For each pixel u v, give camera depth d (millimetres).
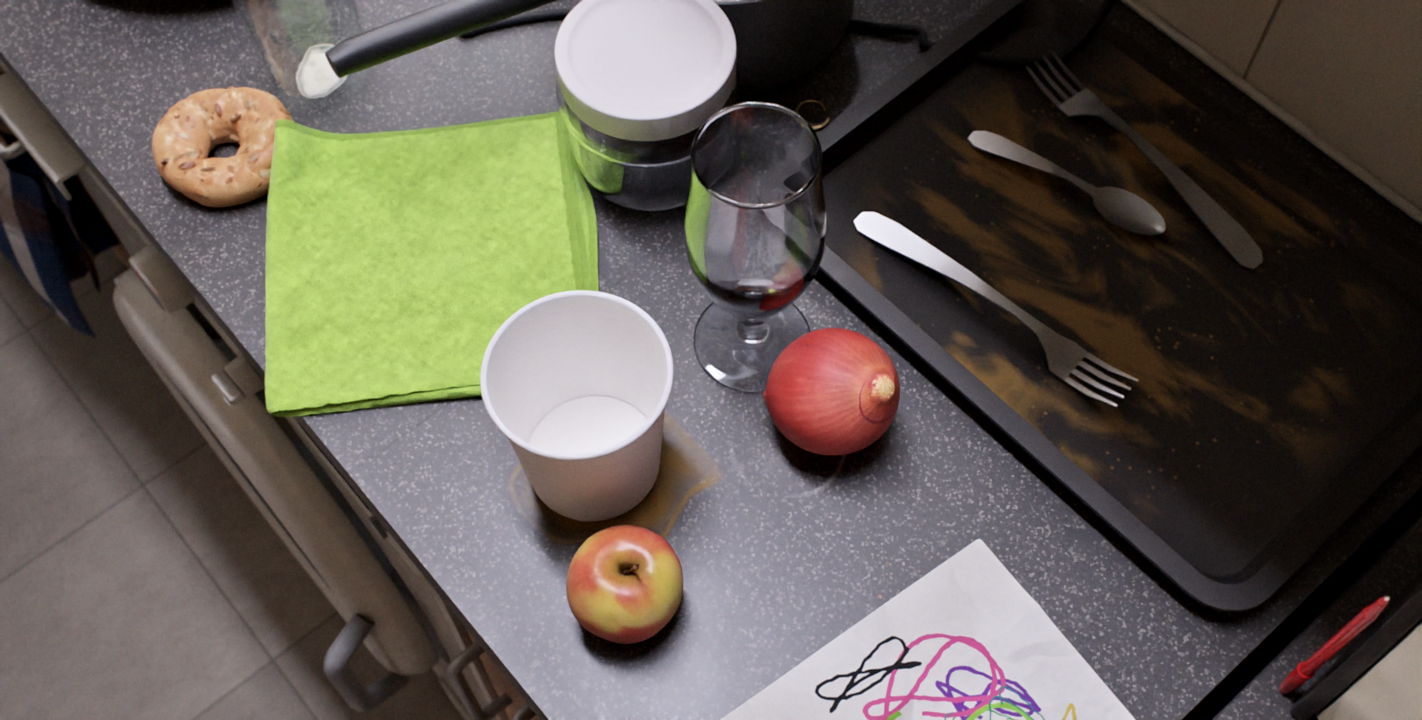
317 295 870
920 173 913
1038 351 852
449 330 858
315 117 944
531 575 793
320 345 853
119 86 957
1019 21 964
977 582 787
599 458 723
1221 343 853
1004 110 936
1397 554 794
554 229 891
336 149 919
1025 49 960
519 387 788
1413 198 896
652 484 812
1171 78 927
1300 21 882
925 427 833
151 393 1890
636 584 732
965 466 821
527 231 890
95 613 1749
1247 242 880
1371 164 906
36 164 1386
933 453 825
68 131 940
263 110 913
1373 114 881
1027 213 898
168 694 1701
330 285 873
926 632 774
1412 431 807
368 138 926
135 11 988
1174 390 839
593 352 799
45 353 1920
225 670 1714
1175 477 813
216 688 1704
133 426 1868
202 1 991
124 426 1868
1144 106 937
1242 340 854
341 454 828
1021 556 795
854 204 903
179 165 891
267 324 861
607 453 713
